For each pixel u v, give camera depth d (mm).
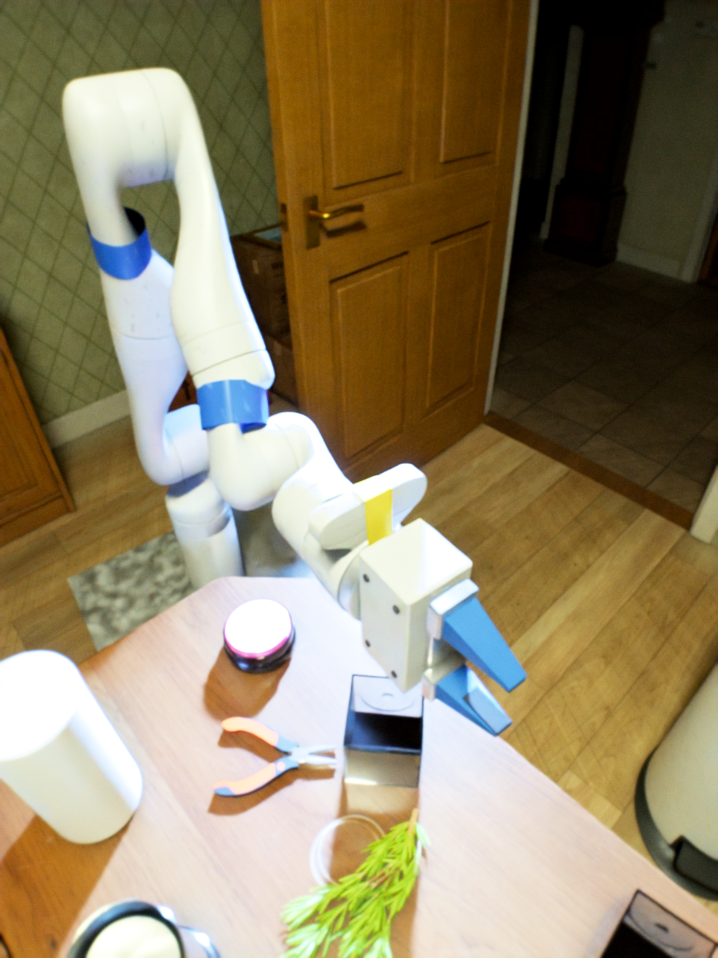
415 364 1842
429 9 1245
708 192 3266
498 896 492
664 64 3106
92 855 516
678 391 2576
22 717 430
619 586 1718
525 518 1952
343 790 571
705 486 2066
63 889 491
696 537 1860
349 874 509
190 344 484
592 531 1899
